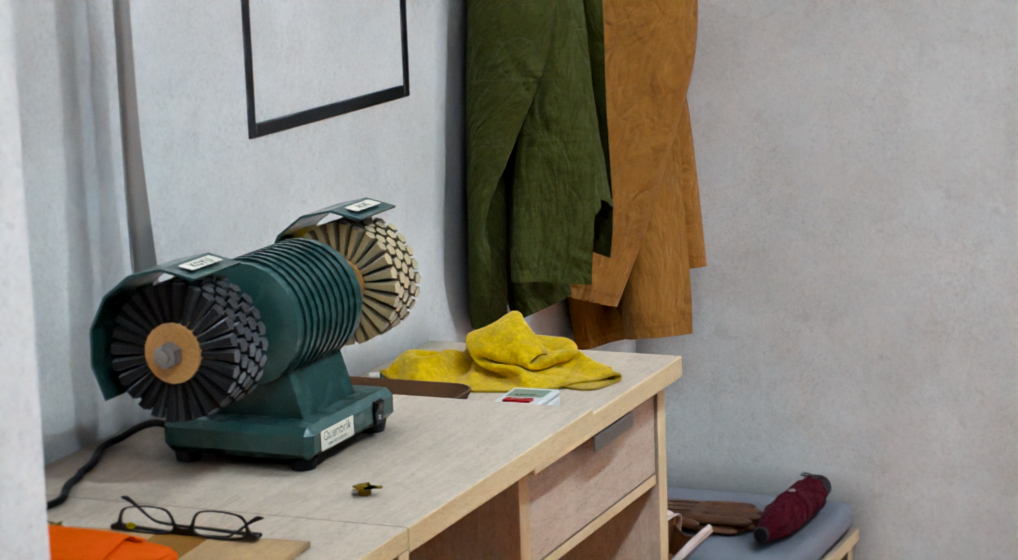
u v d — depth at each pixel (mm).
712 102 3473
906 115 3368
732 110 3464
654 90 3195
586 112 2922
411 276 2329
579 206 2924
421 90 2874
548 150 2919
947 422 3427
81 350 2235
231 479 2117
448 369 2725
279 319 2126
